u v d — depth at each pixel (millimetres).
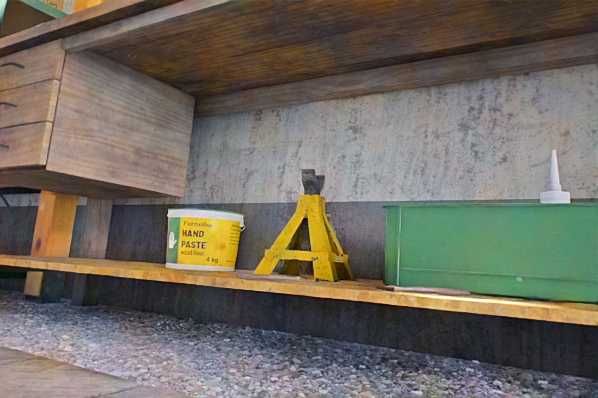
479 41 1167
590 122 1147
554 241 753
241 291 1574
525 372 1081
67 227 1913
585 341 1069
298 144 1570
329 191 1477
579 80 1177
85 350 1038
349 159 1462
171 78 1537
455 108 1323
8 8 2120
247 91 1590
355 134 1468
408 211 874
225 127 1751
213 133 1776
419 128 1366
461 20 1075
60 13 2125
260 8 1073
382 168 1401
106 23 1189
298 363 1026
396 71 1322
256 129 1674
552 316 583
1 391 696
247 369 948
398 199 1357
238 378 874
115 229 1954
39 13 2149
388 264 875
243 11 1091
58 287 1869
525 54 1154
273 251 1071
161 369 901
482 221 810
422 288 740
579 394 903
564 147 1165
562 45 1115
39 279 1821
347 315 1369
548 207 765
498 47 1191
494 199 1225
